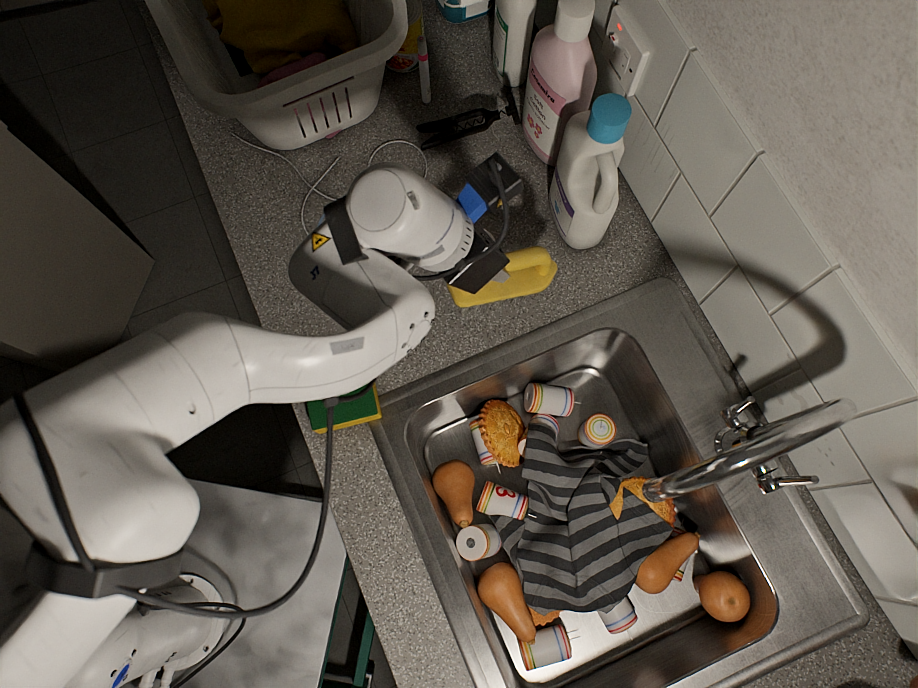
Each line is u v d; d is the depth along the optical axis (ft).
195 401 1.538
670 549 3.200
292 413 6.107
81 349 5.768
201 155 3.522
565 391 3.562
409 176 1.821
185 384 1.519
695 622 3.355
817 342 2.520
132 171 6.834
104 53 7.246
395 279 1.837
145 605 2.477
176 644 2.734
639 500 3.315
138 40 7.298
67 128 6.976
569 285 3.312
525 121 3.425
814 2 1.963
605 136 2.632
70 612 1.304
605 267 3.340
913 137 1.835
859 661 2.825
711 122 2.588
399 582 2.906
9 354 5.775
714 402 3.132
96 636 1.421
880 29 1.810
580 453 3.550
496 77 3.667
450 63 3.693
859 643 2.844
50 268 5.153
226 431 6.059
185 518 1.409
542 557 3.331
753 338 2.931
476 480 3.581
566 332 3.232
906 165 1.886
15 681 1.324
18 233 4.768
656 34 2.699
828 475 2.817
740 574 3.138
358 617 5.604
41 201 4.895
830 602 2.880
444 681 2.794
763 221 2.530
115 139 6.942
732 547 3.107
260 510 3.276
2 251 4.678
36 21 7.342
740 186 2.577
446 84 3.654
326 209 1.892
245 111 2.884
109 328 6.079
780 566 2.921
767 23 2.156
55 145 6.917
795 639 2.837
